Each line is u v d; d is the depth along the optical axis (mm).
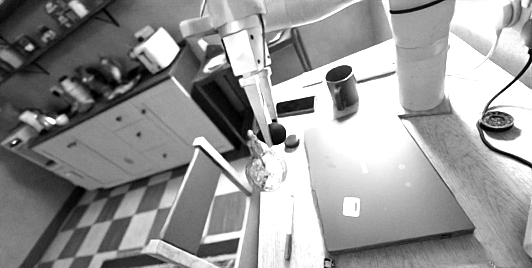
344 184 480
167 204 1921
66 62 1865
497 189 376
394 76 649
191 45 1714
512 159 393
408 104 533
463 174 412
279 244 486
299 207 521
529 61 408
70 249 2155
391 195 422
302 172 580
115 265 1728
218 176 835
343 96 629
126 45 1736
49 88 2067
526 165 379
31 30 1684
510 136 417
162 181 2181
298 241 471
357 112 593
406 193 413
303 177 569
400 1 377
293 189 559
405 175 434
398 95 554
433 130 492
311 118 695
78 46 1759
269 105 377
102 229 2125
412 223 379
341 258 415
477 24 572
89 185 2538
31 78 1996
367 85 676
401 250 382
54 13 1482
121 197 2339
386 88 633
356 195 453
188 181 700
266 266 469
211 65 1399
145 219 1927
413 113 531
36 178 2472
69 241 2254
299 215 508
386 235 385
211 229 1533
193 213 691
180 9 1534
